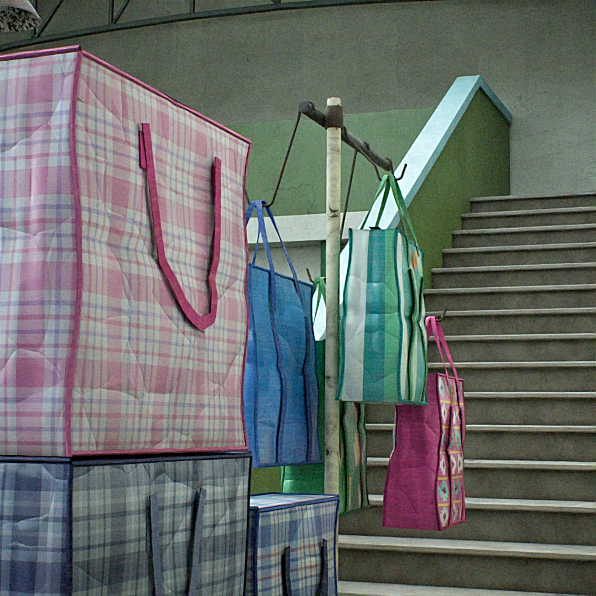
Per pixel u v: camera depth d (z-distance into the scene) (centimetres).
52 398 126.6
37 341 127.9
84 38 1427.1
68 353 127.2
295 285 212.2
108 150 134.0
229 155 164.5
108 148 134.1
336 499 200.6
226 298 161.7
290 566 181.2
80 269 128.4
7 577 124.9
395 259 205.6
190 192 153.4
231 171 164.8
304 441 207.6
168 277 144.2
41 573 123.6
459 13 1260.1
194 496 151.3
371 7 1297.3
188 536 149.2
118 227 135.6
